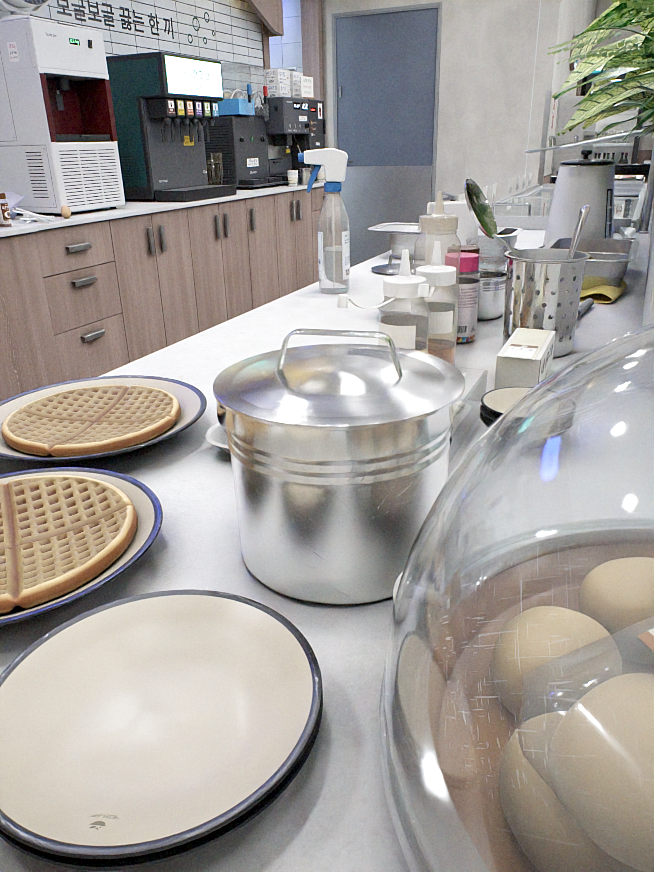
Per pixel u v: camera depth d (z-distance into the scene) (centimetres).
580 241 148.8
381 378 42.9
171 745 31.8
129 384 77.9
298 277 480.8
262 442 39.7
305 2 580.0
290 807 30.2
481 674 36.6
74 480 54.0
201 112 366.6
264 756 30.1
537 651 32.5
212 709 33.8
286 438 38.6
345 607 43.1
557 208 156.1
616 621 36.2
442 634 37.1
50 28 274.3
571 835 24.6
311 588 42.5
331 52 595.4
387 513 40.5
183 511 54.9
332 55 595.6
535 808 25.8
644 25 176.9
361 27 578.5
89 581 43.6
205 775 30.1
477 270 103.3
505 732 33.0
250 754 30.7
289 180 459.0
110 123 311.9
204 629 38.4
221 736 32.2
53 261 278.2
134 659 37.0
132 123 349.0
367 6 569.5
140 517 50.2
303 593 42.9
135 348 332.4
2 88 282.6
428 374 44.1
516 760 27.5
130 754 31.4
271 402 40.1
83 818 27.7
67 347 291.9
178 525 52.9
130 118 348.4
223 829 26.8
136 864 25.5
